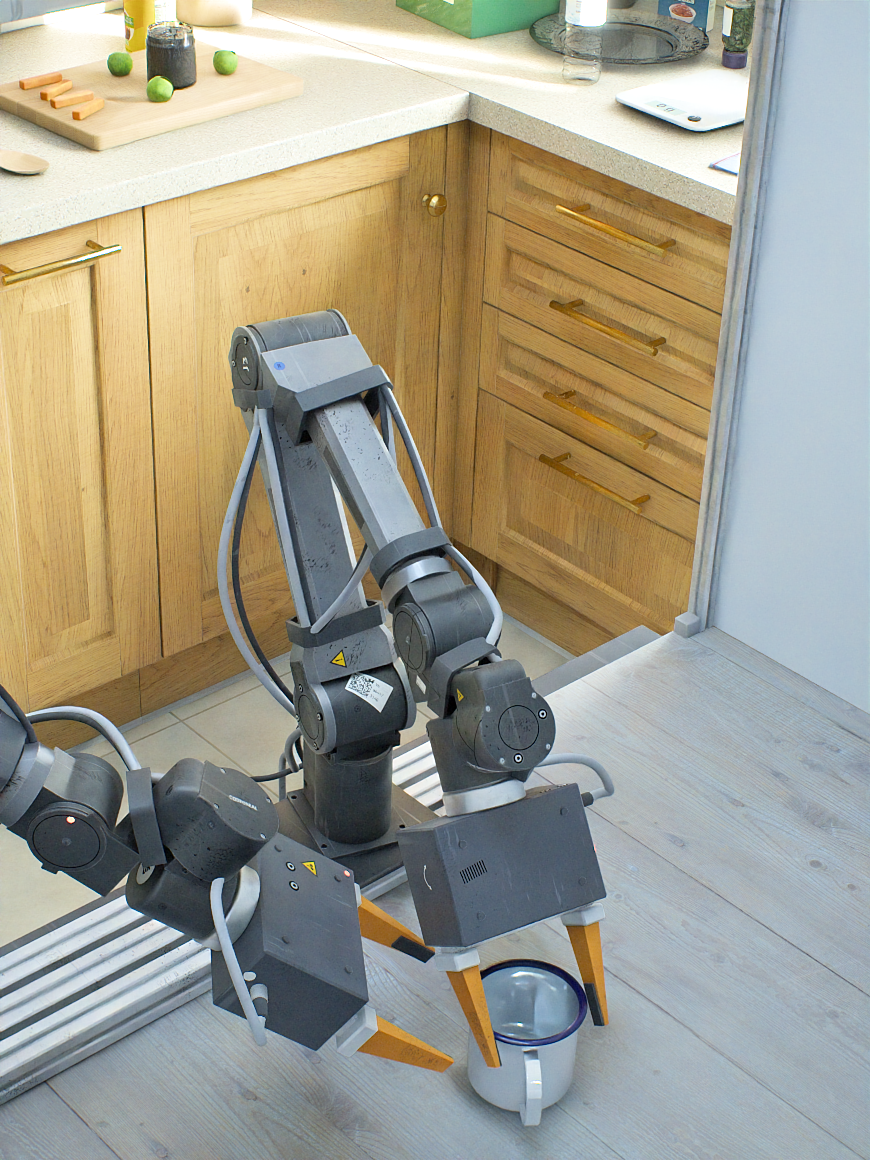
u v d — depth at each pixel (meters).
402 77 2.918
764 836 1.776
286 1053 1.537
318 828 1.698
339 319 1.594
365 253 2.924
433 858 1.426
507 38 3.093
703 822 1.790
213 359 2.817
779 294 1.848
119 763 3.023
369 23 3.136
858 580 1.891
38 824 1.283
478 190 2.987
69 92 2.752
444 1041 1.553
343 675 1.626
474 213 3.010
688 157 2.677
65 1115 1.476
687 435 2.837
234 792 1.306
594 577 3.092
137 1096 1.495
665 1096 1.512
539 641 3.338
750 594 2.005
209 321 2.785
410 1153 1.457
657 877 1.725
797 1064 1.544
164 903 1.313
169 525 2.887
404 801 1.743
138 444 2.785
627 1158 1.459
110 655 2.916
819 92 1.738
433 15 3.142
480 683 1.397
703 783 1.838
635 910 1.688
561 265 2.907
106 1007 1.529
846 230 1.766
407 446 1.523
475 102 2.873
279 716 3.137
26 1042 1.498
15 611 2.762
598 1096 1.510
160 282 2.693
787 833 1.781
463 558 1.488
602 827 1.780
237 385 1.604
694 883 1.720
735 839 1.772
